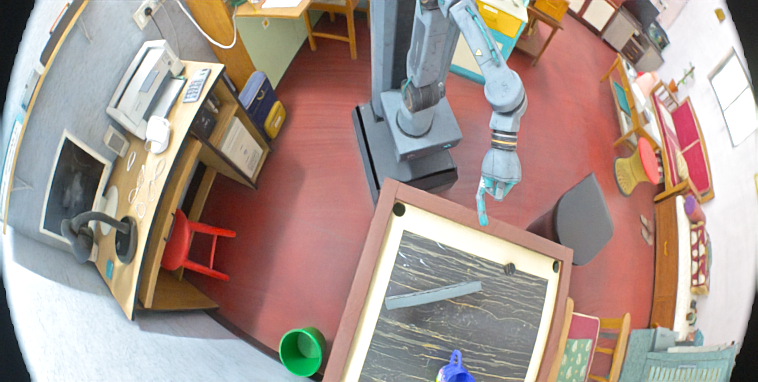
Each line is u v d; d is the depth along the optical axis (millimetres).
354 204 1409
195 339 795
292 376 996
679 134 1250
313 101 1600
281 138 1521
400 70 974
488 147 1526
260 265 1300
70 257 394
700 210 778
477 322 684
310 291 1272
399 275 725
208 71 763
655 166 1116
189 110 732
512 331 672
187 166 781
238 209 1387
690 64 881
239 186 1428
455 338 672
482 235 761
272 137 1457
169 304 807
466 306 699
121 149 650
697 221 822
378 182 1174
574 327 854
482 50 426
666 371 316
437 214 768
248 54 1157
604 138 1611
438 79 986
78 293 330
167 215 716
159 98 736
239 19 969
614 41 1940
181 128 710
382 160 1204
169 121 722
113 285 527
